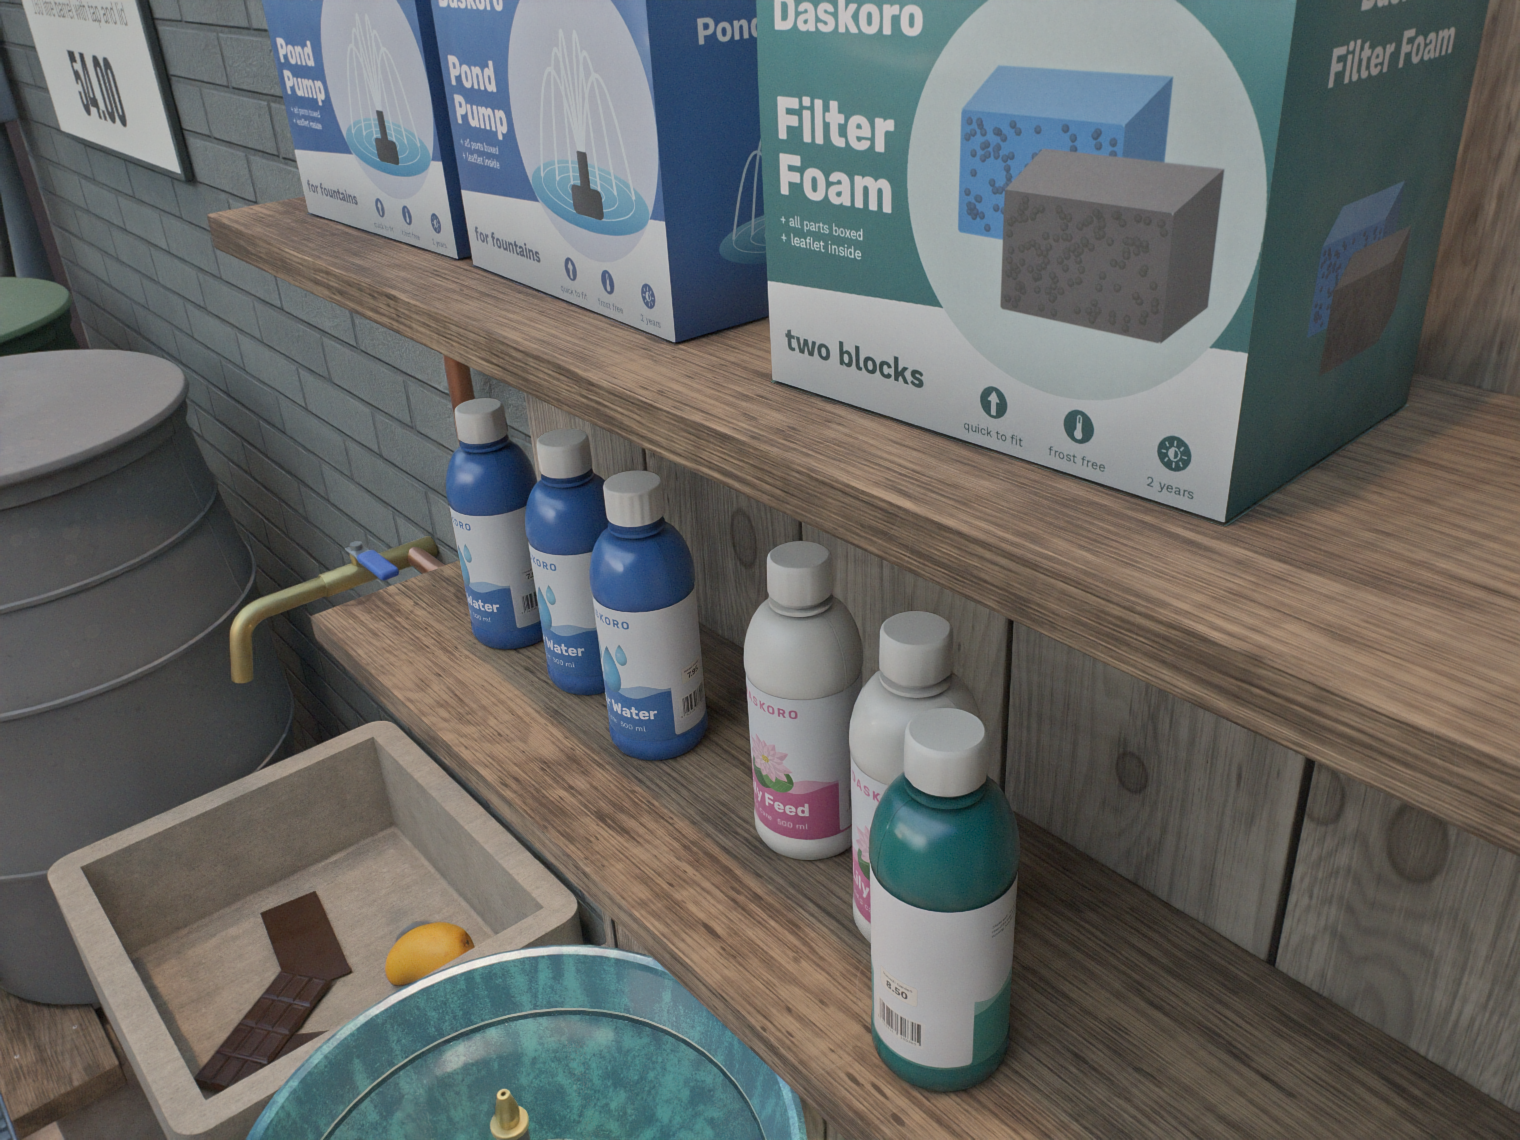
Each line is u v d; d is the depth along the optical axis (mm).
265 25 1283
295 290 1487
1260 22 317
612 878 722
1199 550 365
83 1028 1760
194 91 1521
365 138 739
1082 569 359
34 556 1482
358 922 1633
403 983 1523
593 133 551
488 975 1154
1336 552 360
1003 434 428
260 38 1305
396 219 747
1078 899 687
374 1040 1107
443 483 1337
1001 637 713
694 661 799
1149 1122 563
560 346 563
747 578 898
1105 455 400
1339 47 331
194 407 2054
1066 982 637
